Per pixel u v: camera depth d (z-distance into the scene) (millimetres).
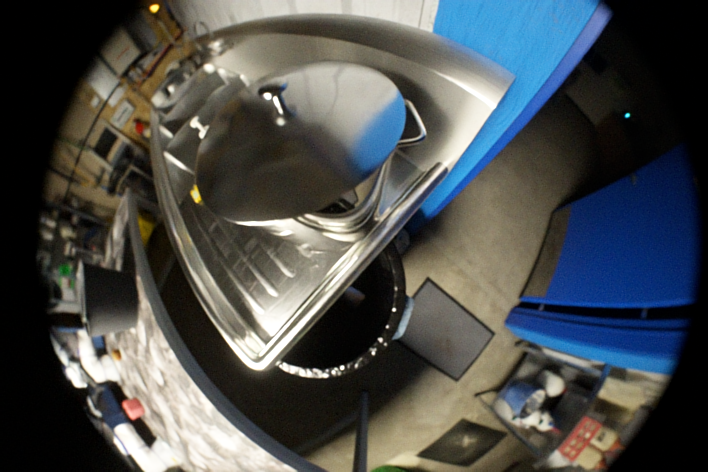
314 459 844
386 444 914
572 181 1418
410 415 988
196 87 629
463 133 279
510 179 1375
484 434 883
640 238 261
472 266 1223
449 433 920
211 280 381
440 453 857
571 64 73
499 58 151
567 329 564
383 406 1012
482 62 169
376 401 1022
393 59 229
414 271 1218
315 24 230
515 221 1294
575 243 837
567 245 917
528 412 599
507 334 1109
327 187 157
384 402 1020
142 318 315
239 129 158
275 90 135
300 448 718
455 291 1189
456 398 1010
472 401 994
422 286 1195
